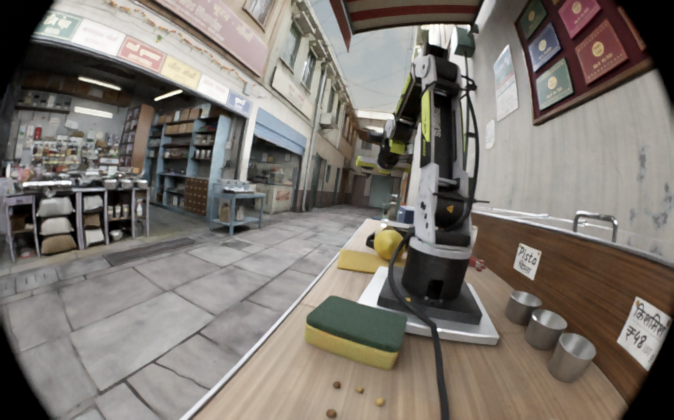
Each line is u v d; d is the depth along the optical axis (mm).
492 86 1094
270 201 5971
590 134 323
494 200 1098
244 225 4125
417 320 232
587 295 151
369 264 472
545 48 424
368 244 638
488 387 127
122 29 889
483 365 160
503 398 107
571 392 67
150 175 4652
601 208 295
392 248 488
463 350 191
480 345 197
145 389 481
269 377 141
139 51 1277
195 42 2007
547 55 430
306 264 2626
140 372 554
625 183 188
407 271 294
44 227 713
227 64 2794
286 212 6823
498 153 1074
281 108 4891
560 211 507
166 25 1425
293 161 7031
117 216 1812
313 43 5237
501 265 457
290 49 4649
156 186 4259
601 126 261
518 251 389
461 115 310
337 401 127
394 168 717
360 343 174
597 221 310
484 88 1236
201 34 2002
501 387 121
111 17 642
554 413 57
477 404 110
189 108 3866
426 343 210
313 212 7799
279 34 3774
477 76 1348
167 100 4335
